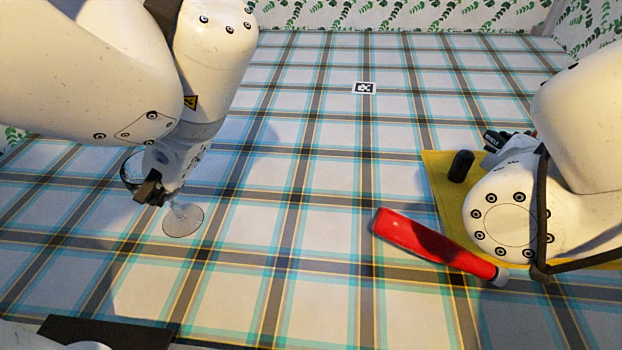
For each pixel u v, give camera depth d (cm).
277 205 57.4
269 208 57.0
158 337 37.6
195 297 45.6
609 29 81.4
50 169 66.5
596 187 18.8
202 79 24.5
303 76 91.8
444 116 75.3
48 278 48.6
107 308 44.9
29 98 13.5
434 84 86.1
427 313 42.9
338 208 56.5
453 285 45.6
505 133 41.9
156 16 20.4
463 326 41.6
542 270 20.9
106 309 44.8
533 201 20.9
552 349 39.3
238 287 46.5
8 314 44.8
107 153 69.7
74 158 68.8
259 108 80.5
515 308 43.0
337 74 92.0
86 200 59.9
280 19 115.6
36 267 50.0
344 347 40.3
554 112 19.3
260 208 57.1
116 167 66.3
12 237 54.3
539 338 40.3
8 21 11.2
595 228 19.3
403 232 42.8
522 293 44.5
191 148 32.6
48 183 63.5
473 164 63.2
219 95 26.8
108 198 60.1
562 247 20.6
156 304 45.1
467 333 41.0
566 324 41.4
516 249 22.3
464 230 52.1
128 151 69.9
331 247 50.8
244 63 25.0
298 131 73.1
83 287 47.3
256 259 49.7
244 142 70.8
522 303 43.5
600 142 17.7
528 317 42.1
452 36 108.6
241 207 57.4
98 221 56.2
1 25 11.2
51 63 12.8
